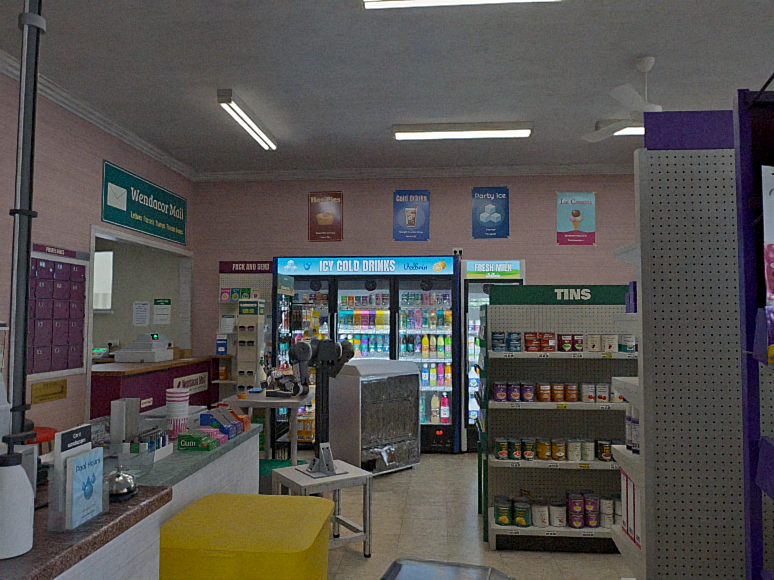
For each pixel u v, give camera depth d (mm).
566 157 6216
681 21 3367
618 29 3469
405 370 5232
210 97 4566
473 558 3294
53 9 3252
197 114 4945
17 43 3654
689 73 4078
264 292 6782
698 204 1892
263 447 5997
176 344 6859
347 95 4524
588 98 4559
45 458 1815
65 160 4537
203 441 2024
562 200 6544
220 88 4387
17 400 1463
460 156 6200
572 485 3741
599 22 3390
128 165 5469
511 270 5952
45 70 4057
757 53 3758
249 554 1361
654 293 1889
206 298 6857
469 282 5935
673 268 1888
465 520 3926
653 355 1879
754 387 1173
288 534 1428
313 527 1497
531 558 3293
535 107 4761
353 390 4898
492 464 3445
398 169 6665
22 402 1467
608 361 3763
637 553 1944
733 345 1858
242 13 3307
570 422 3764
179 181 6554
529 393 3515
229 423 2256
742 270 1194
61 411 4483
